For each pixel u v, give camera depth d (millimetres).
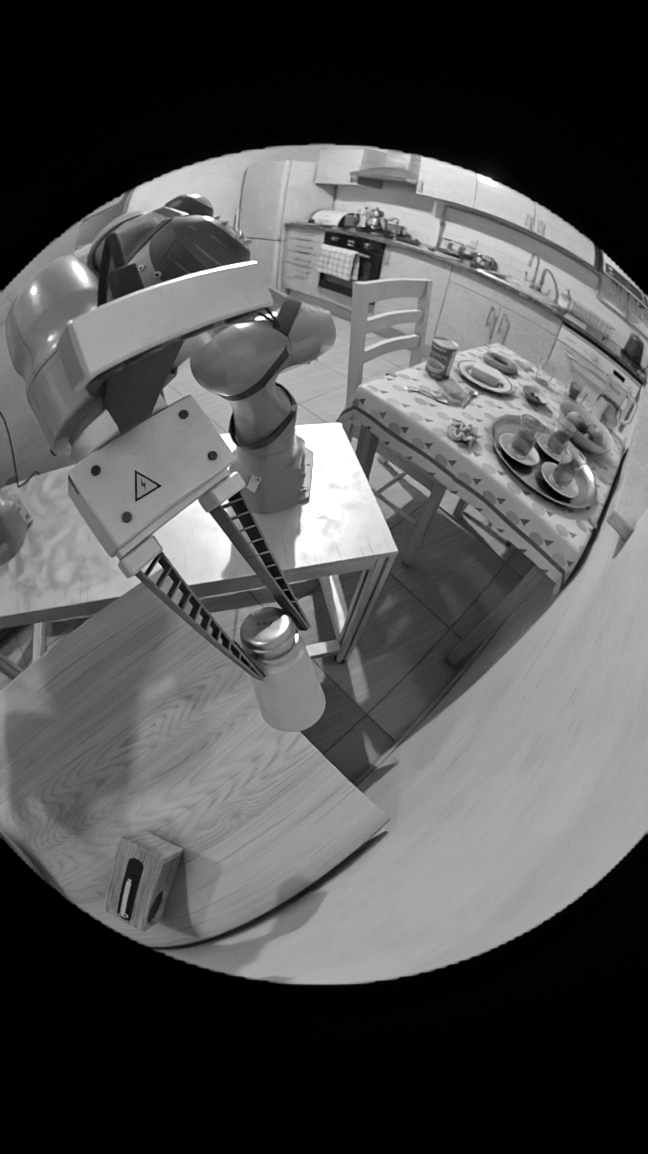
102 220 2097
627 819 87
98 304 116
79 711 426
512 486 747
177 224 172
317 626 1354
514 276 1929
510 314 1790
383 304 2439
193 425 223
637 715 160
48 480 778
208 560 701
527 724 350
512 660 696
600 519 831
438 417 849
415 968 78
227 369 461
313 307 525
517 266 1836
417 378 947
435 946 102
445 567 1543
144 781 393
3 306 518
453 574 1529
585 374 1646
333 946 167
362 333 1030
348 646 1175
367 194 2091
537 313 1639
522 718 380
